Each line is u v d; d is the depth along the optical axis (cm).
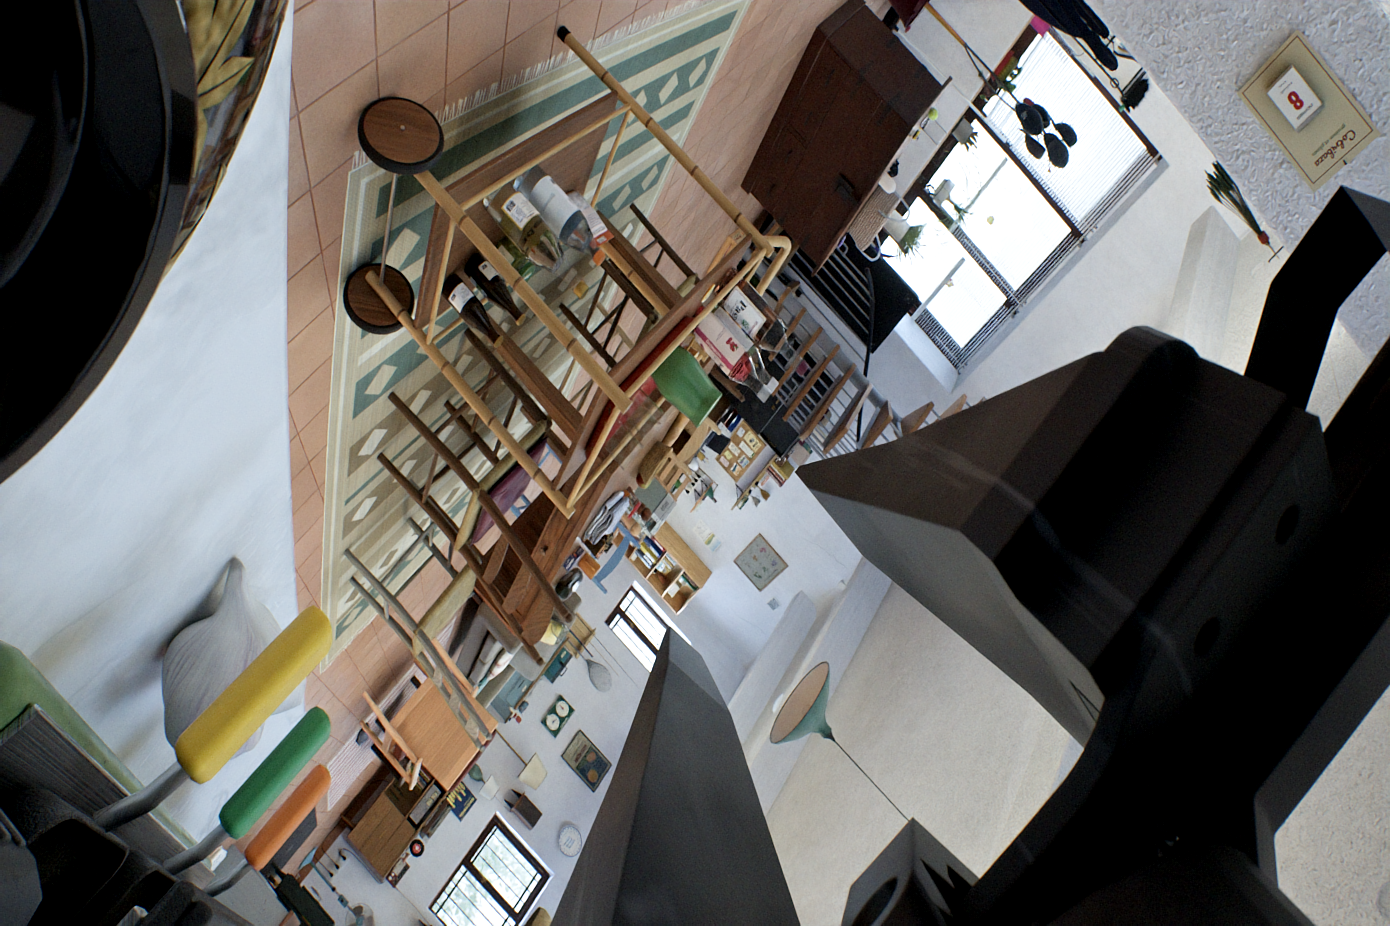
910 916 5.7
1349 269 7.1
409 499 337.7
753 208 645.7
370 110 146.9
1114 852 7.4
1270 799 6.3
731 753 13.2
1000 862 6.6
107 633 24.0
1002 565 6.9
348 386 218.9
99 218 5.6
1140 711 6.1
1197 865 5.3
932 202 694.6
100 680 25.3
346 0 123.8
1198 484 6.3
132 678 27.5
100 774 21.8
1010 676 11.0
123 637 25.1
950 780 434.5
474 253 182.4
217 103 6.9
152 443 20.6
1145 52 153.4
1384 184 137.3
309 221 155.1
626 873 8.7
